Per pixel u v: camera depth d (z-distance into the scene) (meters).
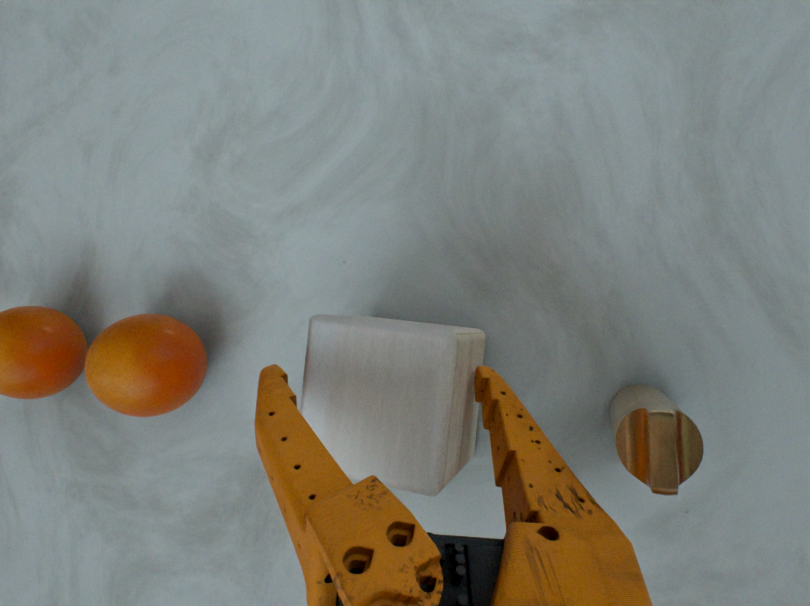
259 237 0.237
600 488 0.186
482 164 0.205
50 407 0.275
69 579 0.266
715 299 0.176
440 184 0.210
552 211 0.195
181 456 0.246
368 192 0.220
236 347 0.239
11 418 0.285
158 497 0.250
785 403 0.169
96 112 0.273
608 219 0.189
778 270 0.171
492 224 0.202
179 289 0.251
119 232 0.265
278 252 0.234
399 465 0.158
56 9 0.286
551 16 0.198
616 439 0.136
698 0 0.182
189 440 0.245
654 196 0.184
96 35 0.276
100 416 0.264
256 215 0.238
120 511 0.257
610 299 0.187
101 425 0.263
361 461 0.162
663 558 0.178
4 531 0.283
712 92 0.179
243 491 0.234
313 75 0.231
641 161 0.186
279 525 0.228
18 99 0.293
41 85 0.288
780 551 0.167
